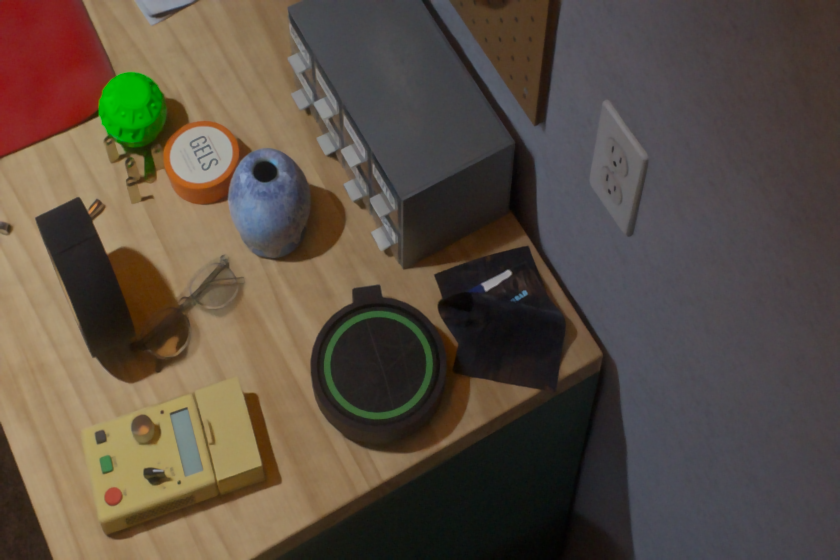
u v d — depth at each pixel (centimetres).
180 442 130.3
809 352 104.1
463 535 154.9
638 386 137.7
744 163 102.3
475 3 135.5
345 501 130.6
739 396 117.8
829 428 105.7
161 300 141.5
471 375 136.9
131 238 145.3
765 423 115.2
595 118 123.0
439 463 135.8
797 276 101.5
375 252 144.5
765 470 118.6
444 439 133.8
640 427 141.4
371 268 143.5
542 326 136.9
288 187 137.9
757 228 104.2
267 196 137.2
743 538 128.3
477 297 134.1
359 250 144.6
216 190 146.1
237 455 129.4
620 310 134.5
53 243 128.2
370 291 139.1
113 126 146.6
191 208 147.2
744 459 121.6
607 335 140.1
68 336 139.4
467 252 144.5
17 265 143.6
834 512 110.1
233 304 141.3
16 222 146.3
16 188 148.5
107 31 159.5
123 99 145.4
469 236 145.5
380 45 143.3
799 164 95.5
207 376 137.2
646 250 123.8
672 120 110.0
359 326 135.9
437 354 135.5
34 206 147.3
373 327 135.8
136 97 145.8
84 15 159.4
